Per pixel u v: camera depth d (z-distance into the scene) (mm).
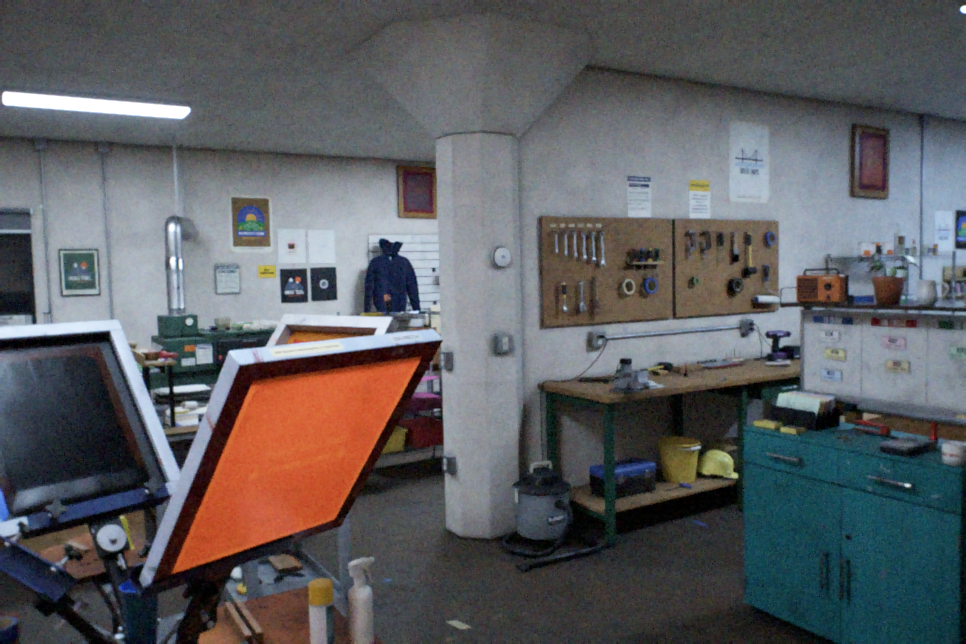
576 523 4970
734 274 5901
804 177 6321
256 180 8310
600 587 3966
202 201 8032
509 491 4757
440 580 4106
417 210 9278
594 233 5133
